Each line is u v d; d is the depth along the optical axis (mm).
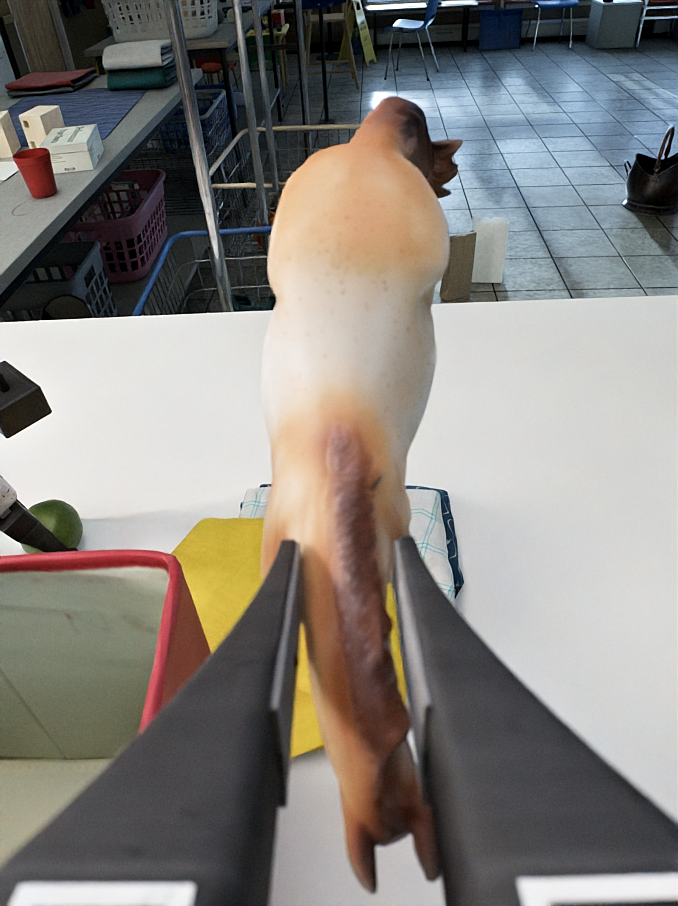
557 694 534
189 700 90
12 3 5219
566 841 66
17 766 452
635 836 66
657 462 736
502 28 6810
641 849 65
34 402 550
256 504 685
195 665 318
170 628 277
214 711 87
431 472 745
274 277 165
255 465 772
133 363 959
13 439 837
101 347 1000
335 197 161
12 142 1806
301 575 139
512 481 727
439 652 99
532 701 87
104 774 77
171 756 80
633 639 569
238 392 888
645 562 631
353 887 438
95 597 329
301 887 440
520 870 63
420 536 606
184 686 93
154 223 2864
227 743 81
